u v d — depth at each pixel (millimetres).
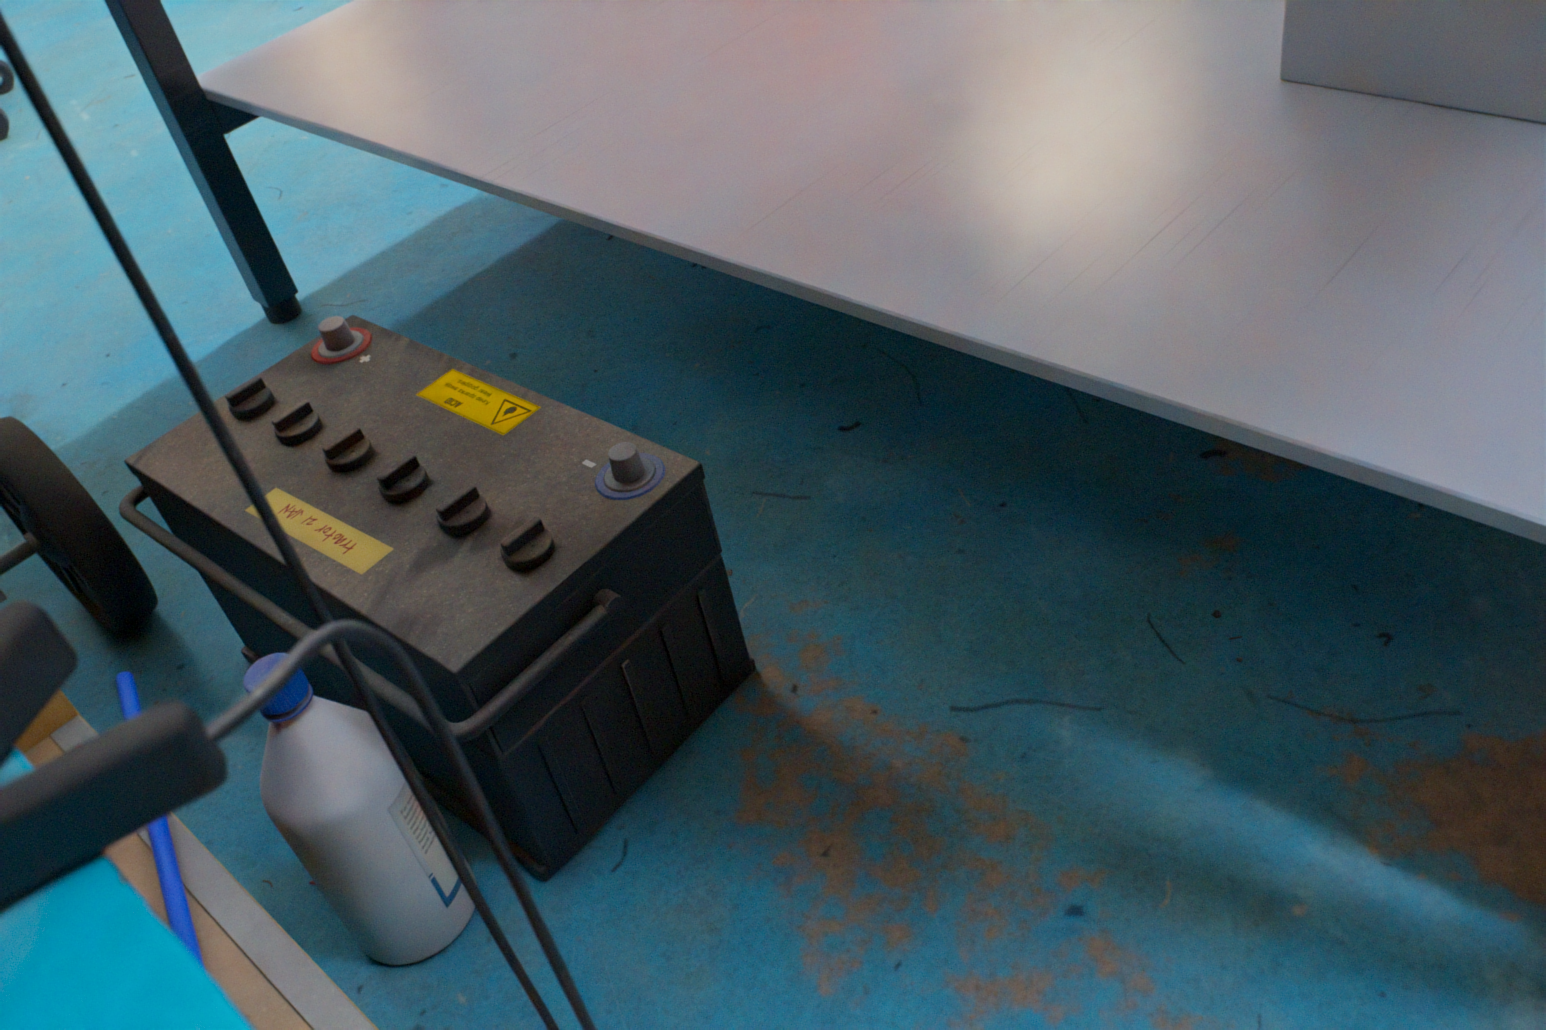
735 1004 665
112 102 1845
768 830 740
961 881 695
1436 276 638
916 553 887
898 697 795
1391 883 653
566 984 296
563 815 724
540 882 741
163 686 918
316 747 625
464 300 1254
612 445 739
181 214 1515
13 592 1030
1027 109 845
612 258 1267
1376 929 636
